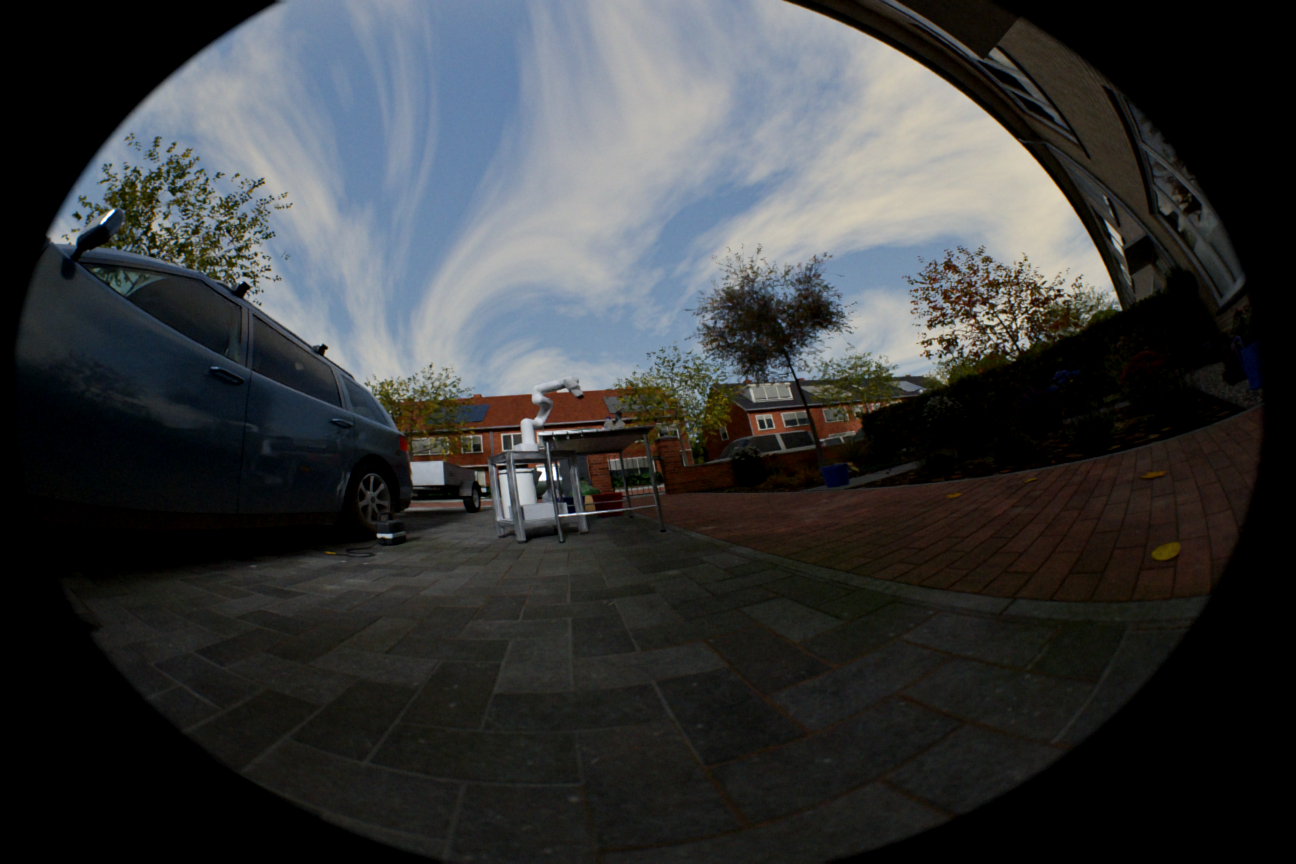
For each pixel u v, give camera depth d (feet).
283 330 4.132
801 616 1.473
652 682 0.998
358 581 2.376
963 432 6.883
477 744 0.451
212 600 0.818
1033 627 0.456
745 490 13.870
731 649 1.239
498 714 0.685
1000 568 1.103
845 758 0.264
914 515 3.143
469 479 16.646
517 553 4.485
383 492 6.434
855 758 0.248
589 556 4.090
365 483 5.965
